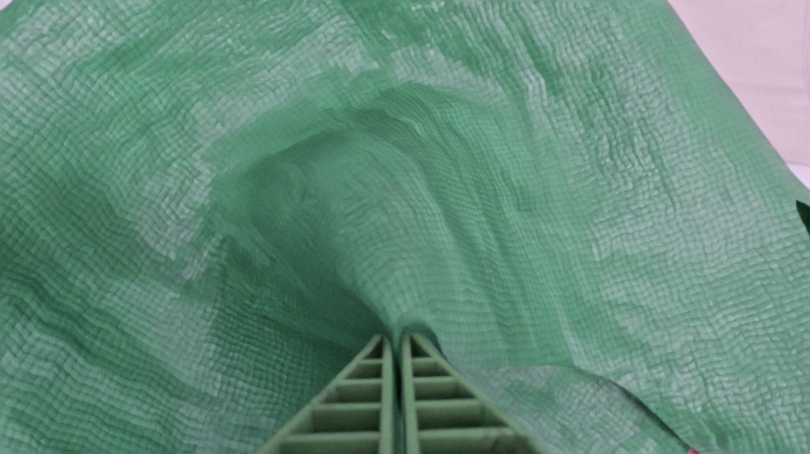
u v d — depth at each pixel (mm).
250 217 202
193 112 216
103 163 196
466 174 197
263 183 203
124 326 198
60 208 185
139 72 197
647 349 199
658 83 208
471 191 192
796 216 200
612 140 214
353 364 120
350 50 227
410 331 196
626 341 199
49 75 178
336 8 217
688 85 207
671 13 214
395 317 130
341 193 162
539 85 222
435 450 90
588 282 203
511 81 225
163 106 208
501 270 181
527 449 87
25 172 175
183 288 210
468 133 219
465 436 90
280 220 181
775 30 277
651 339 200
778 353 190
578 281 203
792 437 182
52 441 166
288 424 94
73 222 189
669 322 202
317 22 219
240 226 205
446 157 193
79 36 181
